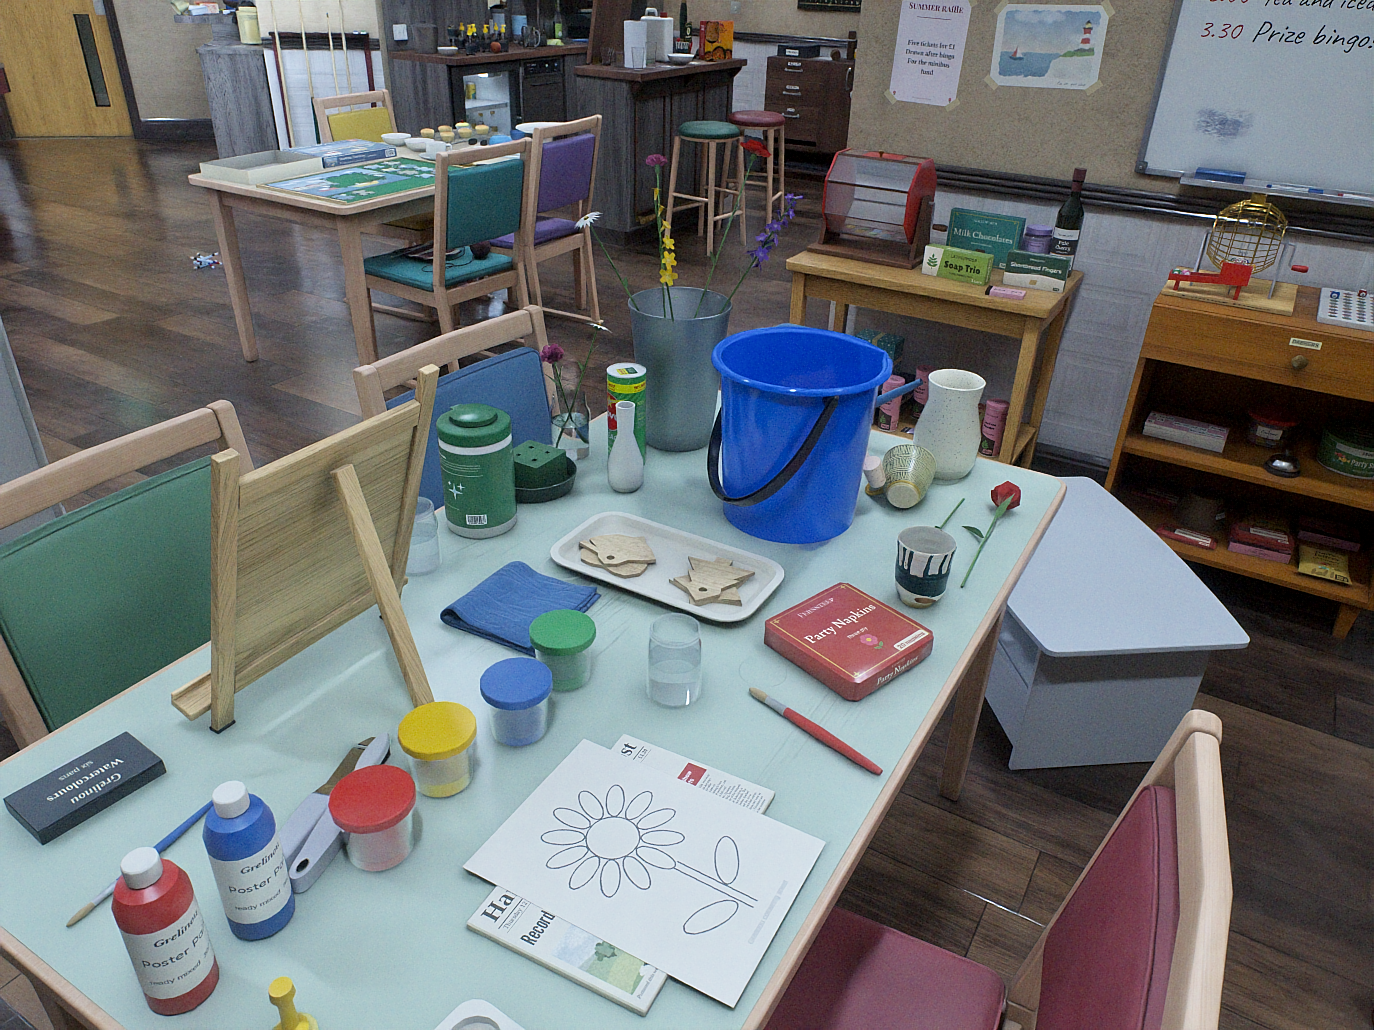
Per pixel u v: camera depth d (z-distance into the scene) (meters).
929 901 1.853
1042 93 2.831
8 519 1.251
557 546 1.464
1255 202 2.467
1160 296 2.536
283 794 1.054
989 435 2.936
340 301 4.800
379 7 6.217
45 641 1.291
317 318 4.577
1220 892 0.761
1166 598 2.078
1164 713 2.122
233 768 1.085
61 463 1.312
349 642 1.285
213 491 0.915
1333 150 2.530
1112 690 2.071
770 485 1.426
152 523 1.406
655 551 1.494
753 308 4.903
